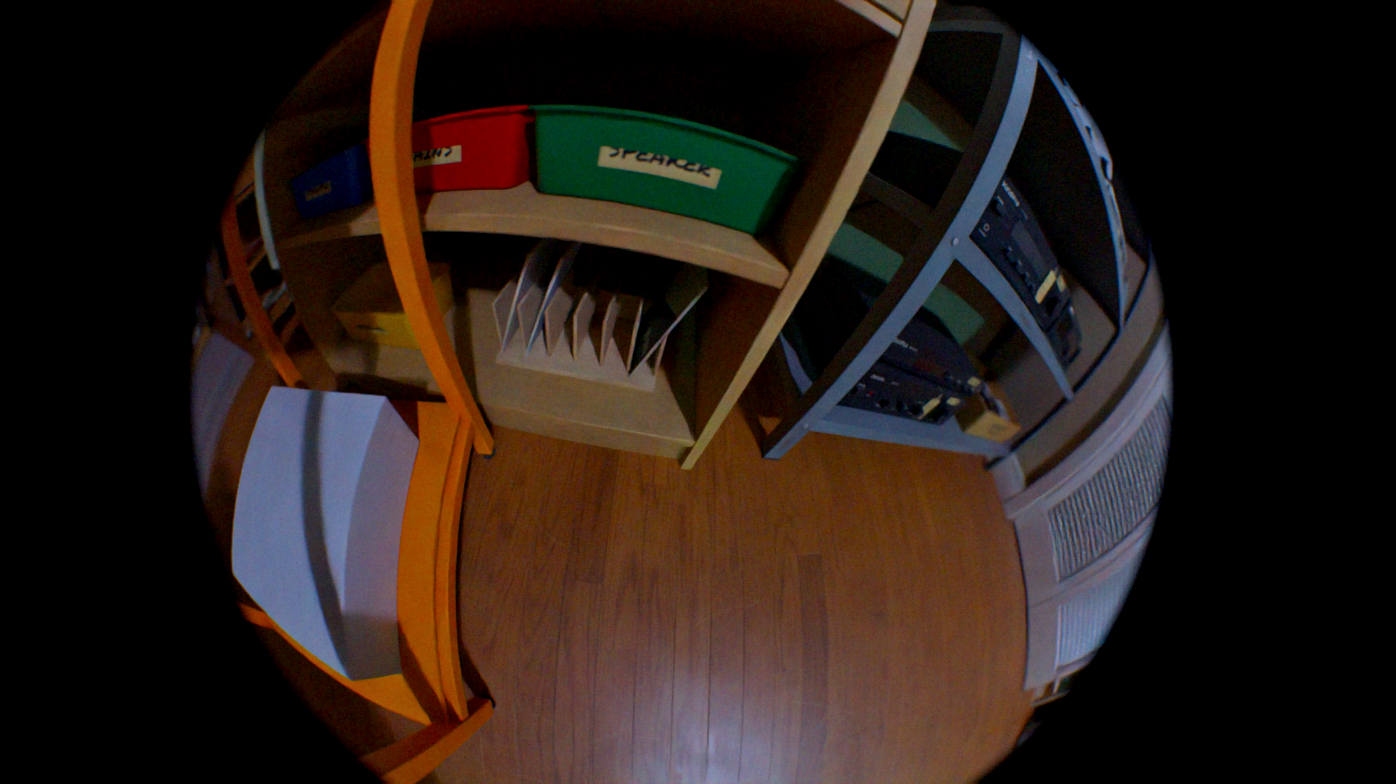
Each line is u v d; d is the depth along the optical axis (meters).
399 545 0.208
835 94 0.161
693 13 0.141
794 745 0.227
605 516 0.453
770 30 0.145
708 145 0.204
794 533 0.507
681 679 0.308
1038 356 0.636
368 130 0.200
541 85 0.370
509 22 0.129
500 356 0.457
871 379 0.460
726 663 0.335
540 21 0.150
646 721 0.250
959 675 0.277
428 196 0.213
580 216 0.219
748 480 0.560
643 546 0.437
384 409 0.215
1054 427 0.525
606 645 0.323
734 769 0.194
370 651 0.088
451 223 0.197
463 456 0.323
